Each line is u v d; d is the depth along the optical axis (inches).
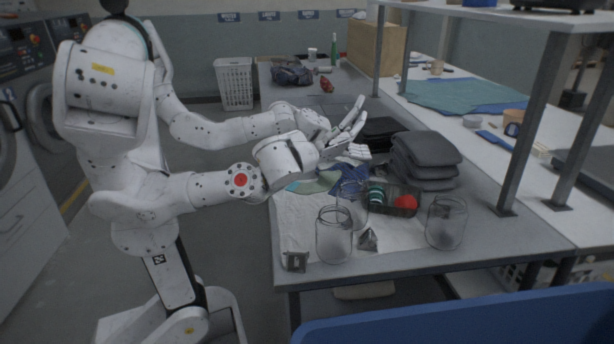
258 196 28.93
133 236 33.63
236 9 176.80
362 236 36.65
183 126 37.91
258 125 39.86
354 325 32.53
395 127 55.84
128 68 22.05
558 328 37.28
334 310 59.33
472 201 42.82
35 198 81.55
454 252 34.89
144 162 30.67
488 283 63.90
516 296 34.72
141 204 27.77
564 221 38.96
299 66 111.13
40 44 95.27
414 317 33.25
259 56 187.97
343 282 32.67
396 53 96.40
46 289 77.62
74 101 21.53
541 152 52.33
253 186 27.37
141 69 22.50
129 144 24.24
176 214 29.64
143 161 31.98
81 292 76.55
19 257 75.20
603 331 37.48
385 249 35.44
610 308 36.33
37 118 88.16
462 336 35.59
